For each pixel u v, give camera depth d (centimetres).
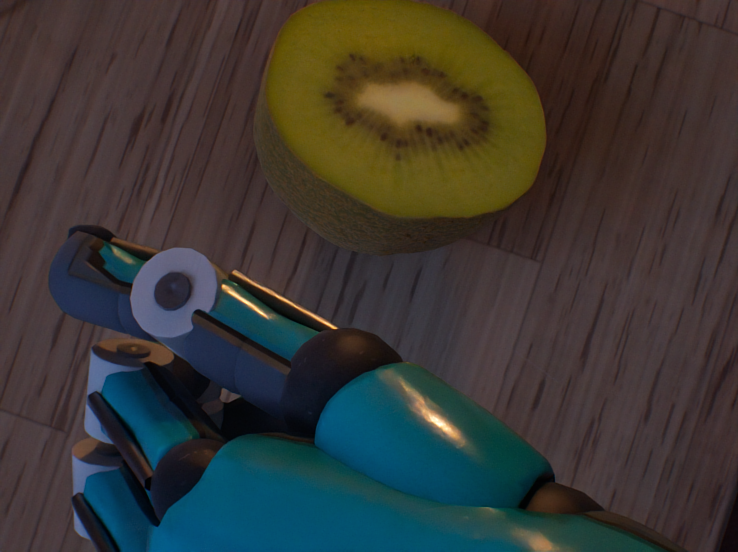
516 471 20.3
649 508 41.6
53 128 42.3
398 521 19.9
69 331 41.8
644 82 42.4
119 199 42.1
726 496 41.6
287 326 22.3
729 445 41.7
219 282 22.6
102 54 42.4
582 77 42.4
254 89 42.4
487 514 19.8
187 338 22.5
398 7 40.1
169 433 22.1
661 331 41.9
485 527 19.6
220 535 20.6
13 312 41.9
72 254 23.4
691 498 41.6
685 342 41.9
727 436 41.7
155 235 42.1
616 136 42.3
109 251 23.4
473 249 42.1
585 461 41.6
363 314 41.9
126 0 42.5
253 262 42.0
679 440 41.7
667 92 42.4
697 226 42.2
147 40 42.5
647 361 41.9
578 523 19.7
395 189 37.8
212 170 42.2
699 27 42.6
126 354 24.0
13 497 41.5
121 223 42.1
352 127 38.2
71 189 42.1
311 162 37.5
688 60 42.5
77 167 42.2
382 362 21.7
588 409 41.8
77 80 42.4
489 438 20.6
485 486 20.1
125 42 42.5
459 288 42.0
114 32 42.5
